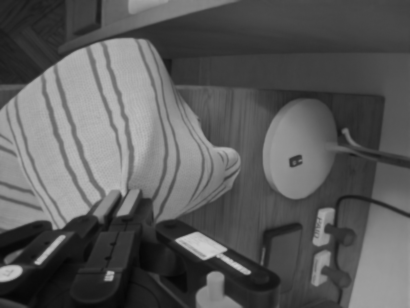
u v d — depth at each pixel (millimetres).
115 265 94
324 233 463
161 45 652
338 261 534
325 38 424
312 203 458
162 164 195
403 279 531
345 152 386
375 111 504
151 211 165
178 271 130
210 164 231
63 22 900
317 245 463
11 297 77
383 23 287
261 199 400
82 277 84
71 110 201
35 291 87
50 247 104
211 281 96
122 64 215
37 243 106
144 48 230
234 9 290
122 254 100
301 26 352
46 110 199
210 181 236
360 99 474
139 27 422
